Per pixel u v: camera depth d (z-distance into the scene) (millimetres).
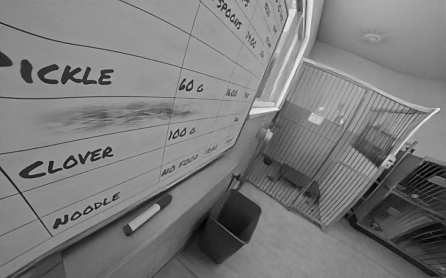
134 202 264
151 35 147
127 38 128
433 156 1581
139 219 246
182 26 173
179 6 153
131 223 232
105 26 104
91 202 174
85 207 167
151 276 706
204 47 227
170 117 243
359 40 1531
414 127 989
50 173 113
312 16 992
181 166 360
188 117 287
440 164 1198
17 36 67
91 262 160
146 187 276
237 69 360
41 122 93
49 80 87
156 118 218
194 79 247
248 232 976
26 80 76
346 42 1771
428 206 1379
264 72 559
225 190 1328
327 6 1274
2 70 68
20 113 80
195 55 220
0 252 107
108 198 201
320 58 2274
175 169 342
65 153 122
